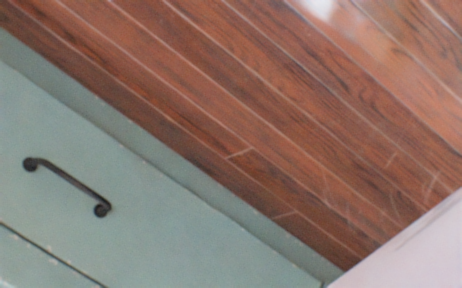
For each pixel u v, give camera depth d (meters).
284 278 1.351
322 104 1.094
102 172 1.195
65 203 1.145
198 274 1.250
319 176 1.238
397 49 0.964
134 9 1.055
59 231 1.128
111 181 1.200
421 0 0.891
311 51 1.015
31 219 1.107
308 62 1.034
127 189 1.214
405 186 1.190
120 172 1.214
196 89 1.155
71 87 1.225
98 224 1.168
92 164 1.189
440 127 1.056
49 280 1.095
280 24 0.993
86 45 1.151
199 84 1.143
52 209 1.131
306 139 1.171
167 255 1.225
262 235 1.373
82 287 1.122
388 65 0.992
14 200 1.099
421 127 1.068
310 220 1.354
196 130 1.240
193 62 1.107
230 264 1.292
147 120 1.260
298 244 1.417
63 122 1.178
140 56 1.133
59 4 1.093
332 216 1.322
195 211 1.278
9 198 1.096
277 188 1.304
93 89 1.237
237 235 1.316
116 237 1.180
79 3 1.079
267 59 1.054
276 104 1.126
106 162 1.204
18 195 1.105
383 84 1.023
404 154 1.128
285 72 1.064
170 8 1.032
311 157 1.205
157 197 1.242
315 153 1.193
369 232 1.327
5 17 1.156
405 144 1.109
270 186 1.306
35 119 1.151
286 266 1.361
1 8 1.141
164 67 1.136
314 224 1.362
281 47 1.027
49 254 1.119
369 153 1.151
